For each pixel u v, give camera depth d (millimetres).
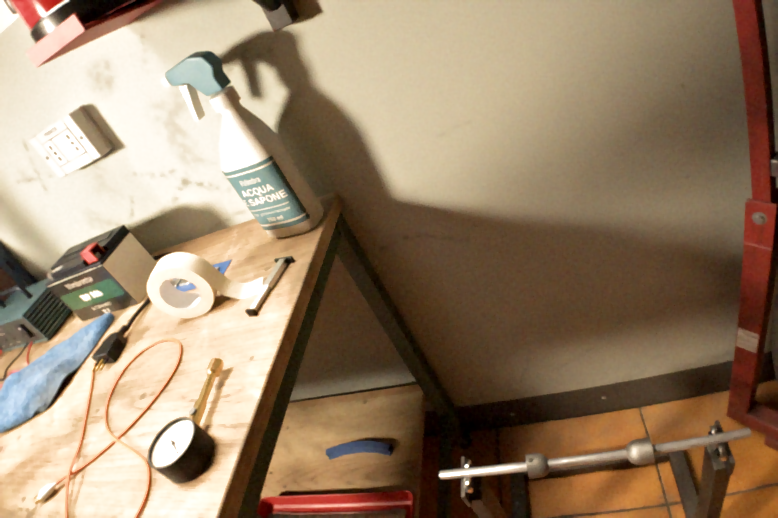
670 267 736
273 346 480
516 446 1039
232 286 596
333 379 1056
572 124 610
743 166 608
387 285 844
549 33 542
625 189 659
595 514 855
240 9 569
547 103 597
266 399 436
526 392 996
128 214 815
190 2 569
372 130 653
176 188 764
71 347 665
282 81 624
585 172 651
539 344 892
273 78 623
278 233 665
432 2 538
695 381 910
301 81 621
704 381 907
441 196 708
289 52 598
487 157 657
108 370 588
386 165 686
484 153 654
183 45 607
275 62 609
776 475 743
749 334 683
